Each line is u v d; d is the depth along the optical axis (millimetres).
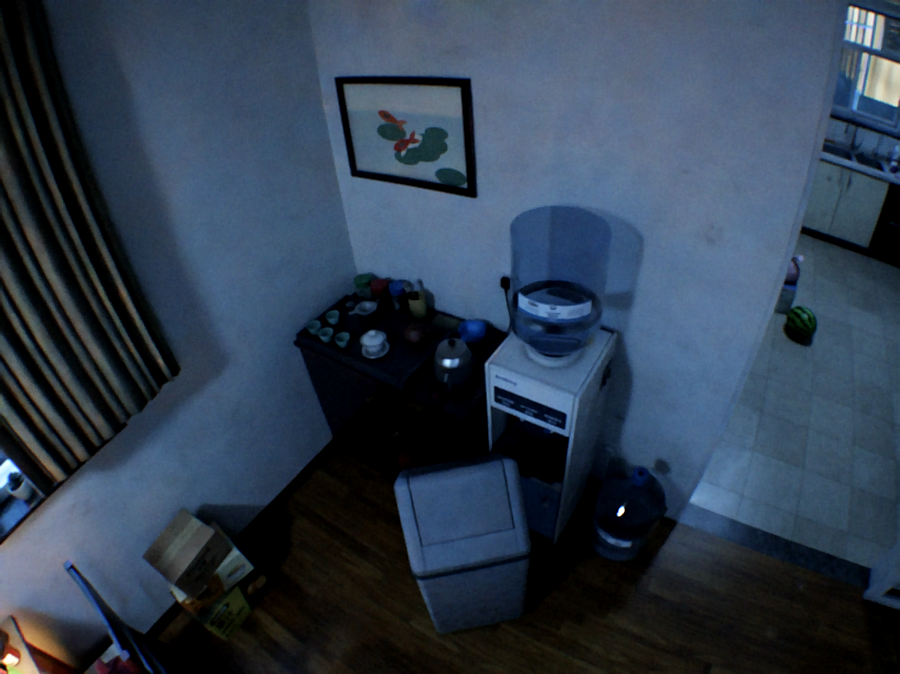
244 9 1261
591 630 1710
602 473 2124
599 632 1700
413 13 1298
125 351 1243
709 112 1057
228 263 1601
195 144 1328
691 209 1241
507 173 1496
